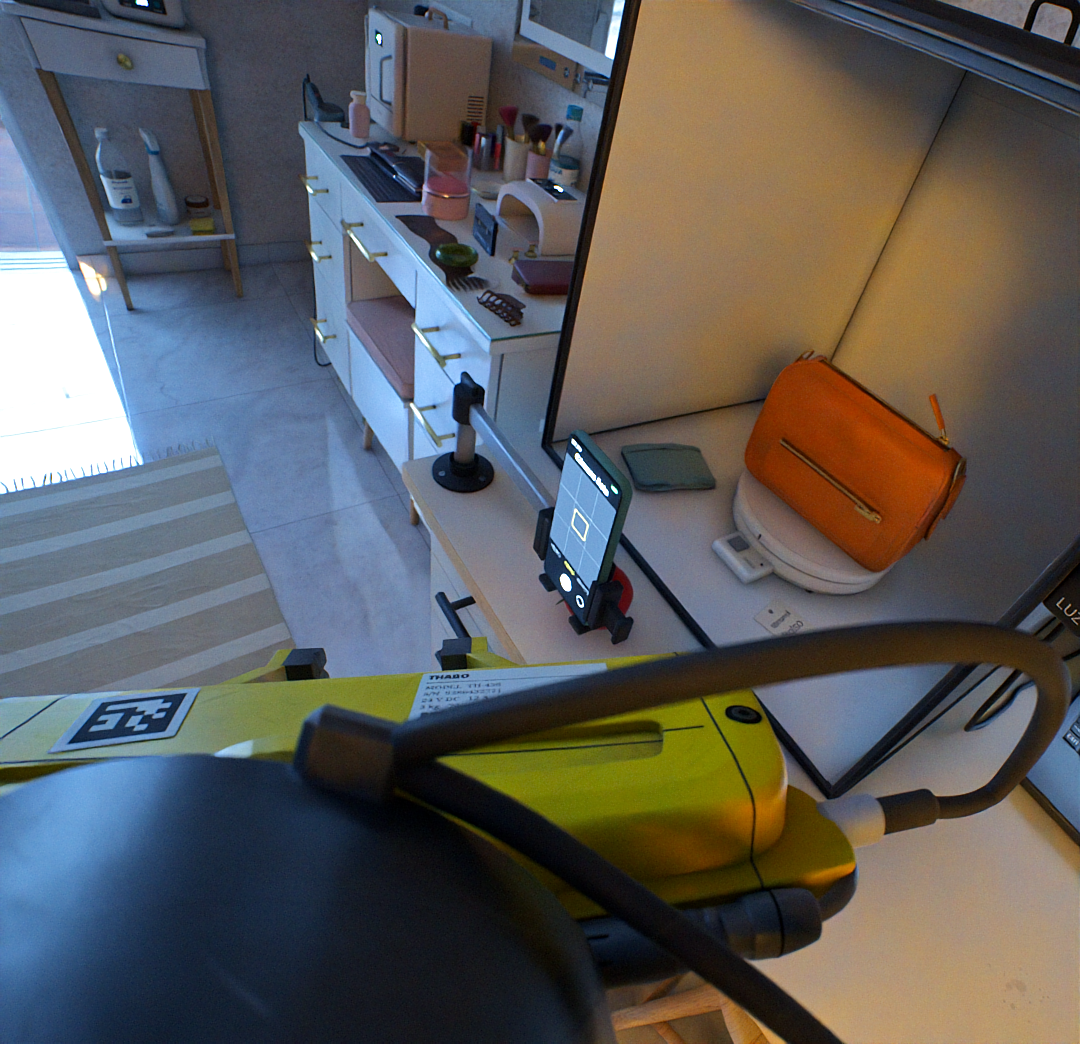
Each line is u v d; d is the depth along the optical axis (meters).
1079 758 0.636
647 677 0.069
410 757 0.071
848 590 0.701
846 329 0.948
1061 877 0.553
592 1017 0.069
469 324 0.991
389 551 1.611
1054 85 0.319
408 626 1.482
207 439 1.704
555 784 0.119
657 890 0.112
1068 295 0.689
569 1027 0.062
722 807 0.115
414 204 1.237
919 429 0.618
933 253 0.801
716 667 0.069
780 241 0.732
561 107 1.366
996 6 0.680
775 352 0.888
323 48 2.014
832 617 0.692
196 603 1.364
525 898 0.075
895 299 0.867
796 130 0.622
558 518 0.514
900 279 0.851
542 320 1.022
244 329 2.081
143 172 1.969
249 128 2.056
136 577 1.363
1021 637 0.077
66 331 1.858
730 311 0.775
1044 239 0.689
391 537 1.642
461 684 0.158
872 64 0.609
